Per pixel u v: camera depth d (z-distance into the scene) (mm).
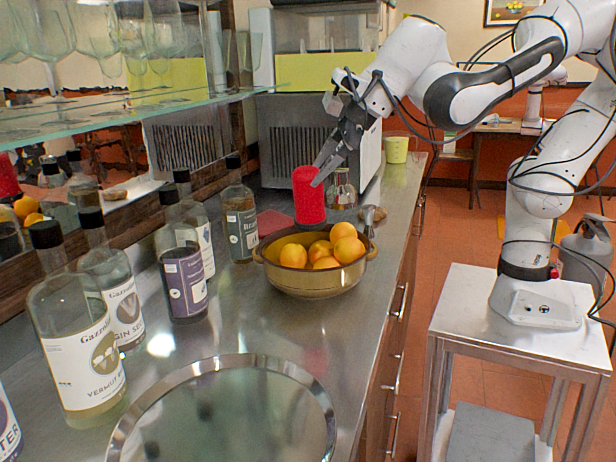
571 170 901
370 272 1001
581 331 1016
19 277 734
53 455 559
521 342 987
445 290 1212
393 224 1272
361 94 755
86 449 567
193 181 1229
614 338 1046
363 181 1482
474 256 3037
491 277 1271
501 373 1937
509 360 986
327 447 553
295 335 786
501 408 1748
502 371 1949
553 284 1039
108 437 584
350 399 637
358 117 782
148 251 1053
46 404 644
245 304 890
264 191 1620
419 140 4480
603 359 922
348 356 727
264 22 1352
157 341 782
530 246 1008
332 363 712
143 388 671
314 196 853
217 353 745
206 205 1297
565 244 1796
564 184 885
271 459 542
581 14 734
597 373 907
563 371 940
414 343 2159
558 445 1573
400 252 1095
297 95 1409
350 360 717
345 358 723
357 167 1440
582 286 1206
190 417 610
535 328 1034
